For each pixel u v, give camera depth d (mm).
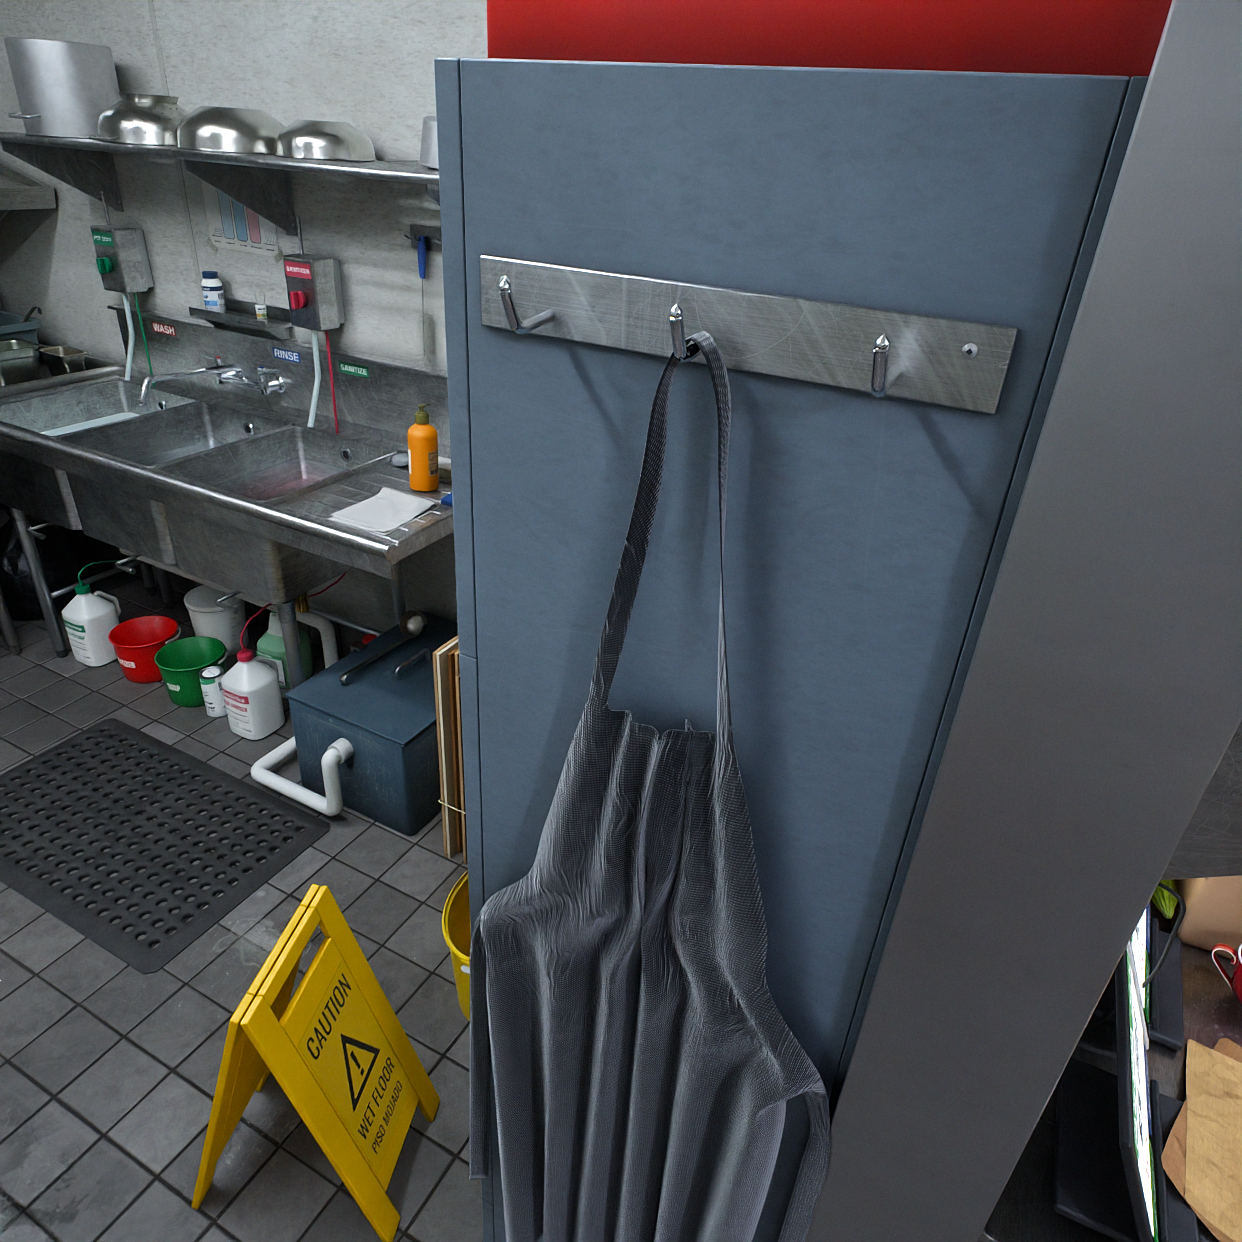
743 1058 742
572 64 484
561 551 632
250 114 2209
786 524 538
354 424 2743
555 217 526
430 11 2091
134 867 2302
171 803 2521
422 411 2307
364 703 2451
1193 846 639
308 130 2112
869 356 468
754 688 601
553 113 500
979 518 481
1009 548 461
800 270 472
